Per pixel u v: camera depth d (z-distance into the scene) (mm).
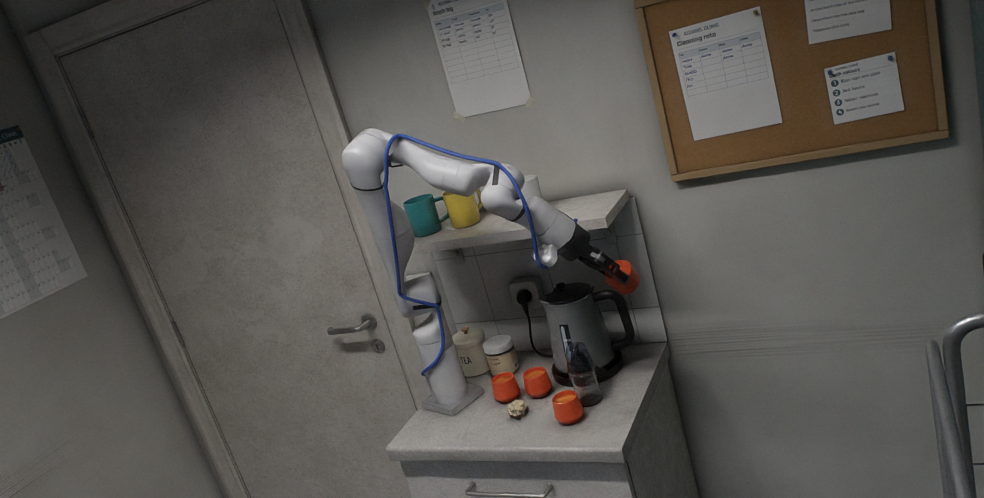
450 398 2024
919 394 1842
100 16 2386
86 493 2630
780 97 1695
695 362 2047
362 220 2288
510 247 2125
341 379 2595
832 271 1813
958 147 1611
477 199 2121
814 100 1670
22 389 2482
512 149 2021
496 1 1883
